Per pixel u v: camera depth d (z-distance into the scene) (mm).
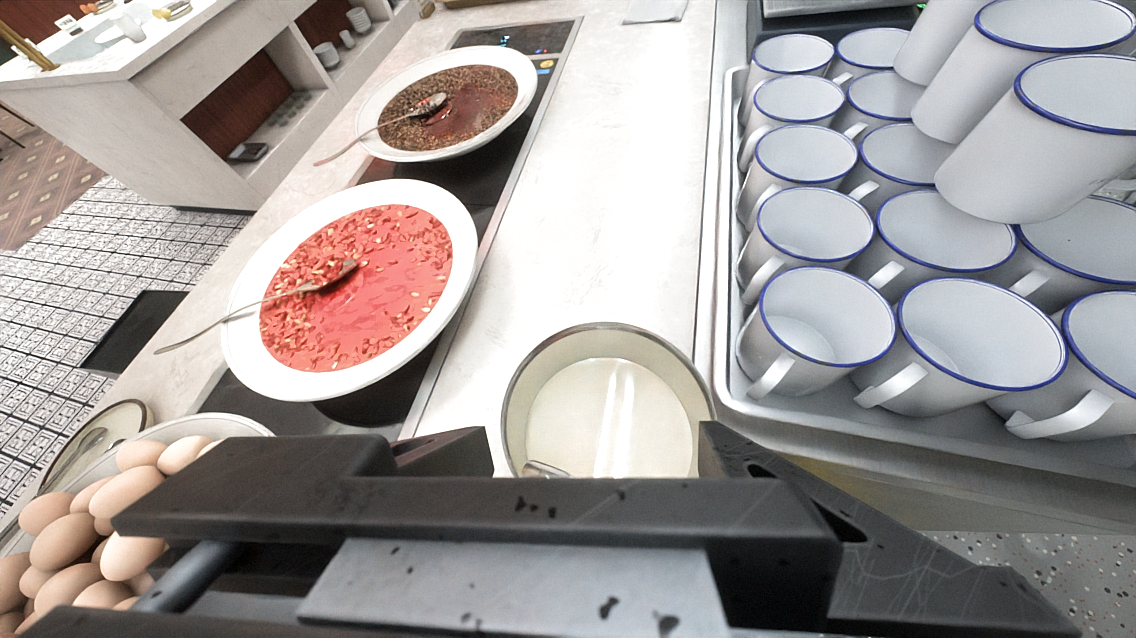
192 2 1826
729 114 599
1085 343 354
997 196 341
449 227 556
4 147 3845
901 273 372
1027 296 358
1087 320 338
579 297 525
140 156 2013
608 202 610
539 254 579
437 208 580
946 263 418
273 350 503
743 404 370
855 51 574
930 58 448
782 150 504
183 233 2414
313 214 623
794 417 356
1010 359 333
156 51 1586
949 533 995
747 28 800
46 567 352
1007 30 392
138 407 560
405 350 447
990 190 342
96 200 2870
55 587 338
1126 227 348
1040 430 305
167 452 399
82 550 373
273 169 2156
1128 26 326
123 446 412
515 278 563
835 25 629
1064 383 303
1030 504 330
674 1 907
